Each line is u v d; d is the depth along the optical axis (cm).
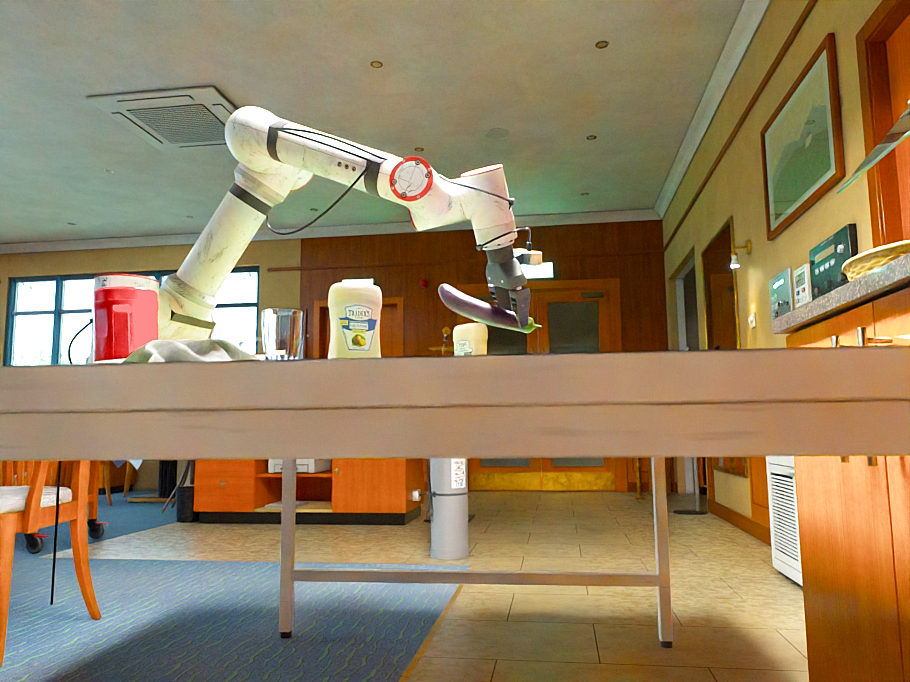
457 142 548.6
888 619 100.2
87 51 411.5
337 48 411.3
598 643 211.6
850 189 266.8
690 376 44.0
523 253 130.5
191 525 484.5
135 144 545.7
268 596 275.6
